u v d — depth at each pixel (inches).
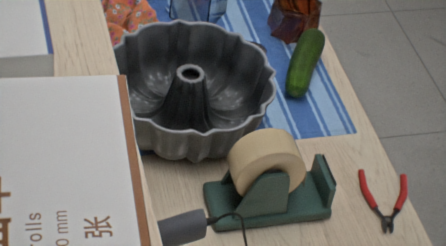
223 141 52.15
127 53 56.98
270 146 48.55
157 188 52.76
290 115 58.40
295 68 59.25
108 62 26.67
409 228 52.73
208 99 55.66
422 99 115.61
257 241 50.79
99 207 17.13
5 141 18.06
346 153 56.55
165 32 57.79
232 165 49.50
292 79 58.55
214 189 52.03
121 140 18.44
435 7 130.34
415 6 129.96
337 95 60.30
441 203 103.11
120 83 19.65
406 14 128.33
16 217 16.74
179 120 55.14
